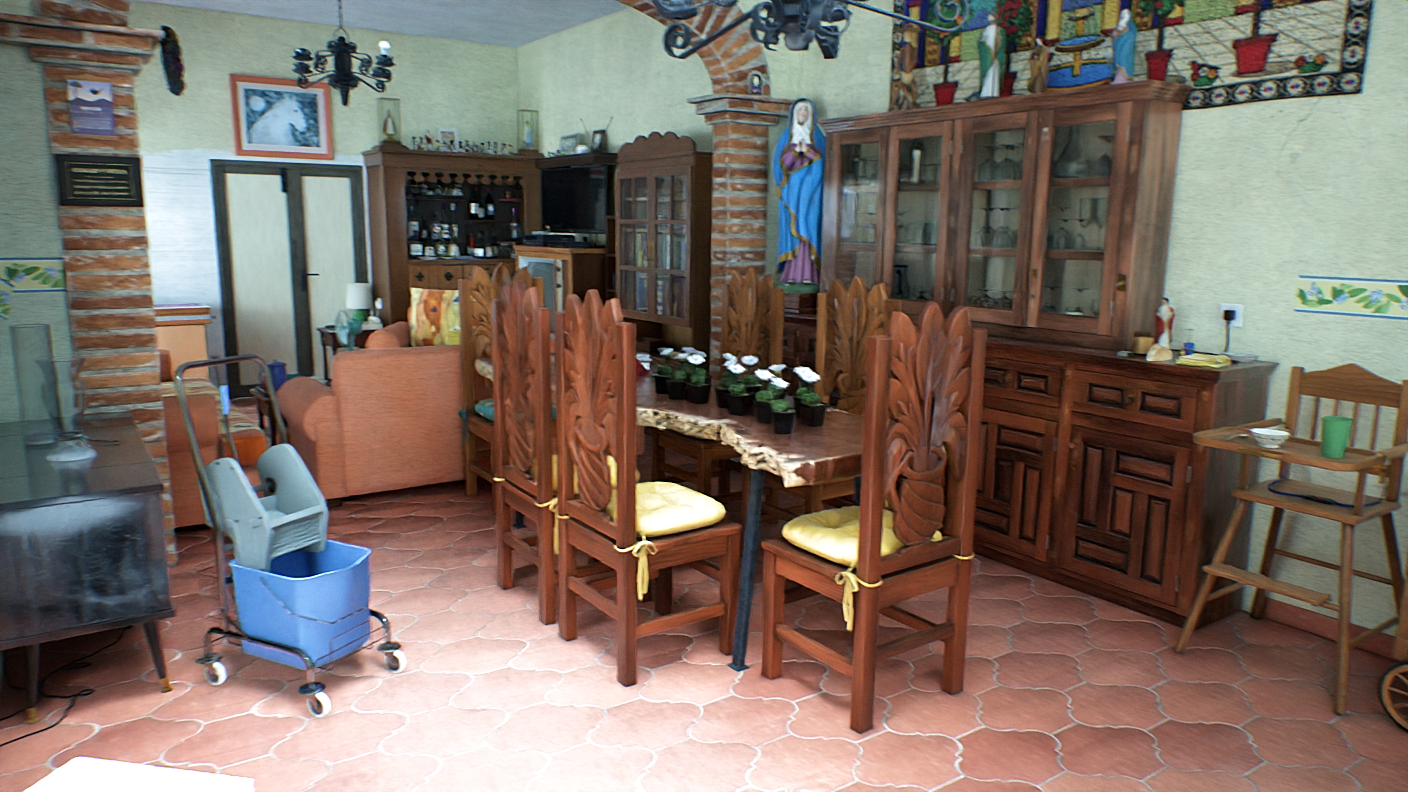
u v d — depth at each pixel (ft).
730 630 10.568
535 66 27.267
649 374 14.088
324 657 9.431
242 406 24.442
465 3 22.604
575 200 24.340
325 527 10.025
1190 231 12.194
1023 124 13.040
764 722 9.206
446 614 11.648
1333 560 11.166
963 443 9.302
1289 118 11.116
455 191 27.263
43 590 8.716
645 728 9.070
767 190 17.898
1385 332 10.517
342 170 26.020
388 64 19.691
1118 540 11.984
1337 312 10.887
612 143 24.072
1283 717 9.423
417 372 16.227
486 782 8.163
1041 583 12.908
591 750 8.680
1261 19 11.236
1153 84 11.502
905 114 14.750
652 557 9.824
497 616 11.611
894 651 9.163
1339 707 9.464
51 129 11.622
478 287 16.175
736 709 9.447
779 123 17.924
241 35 24.062
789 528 9.749
